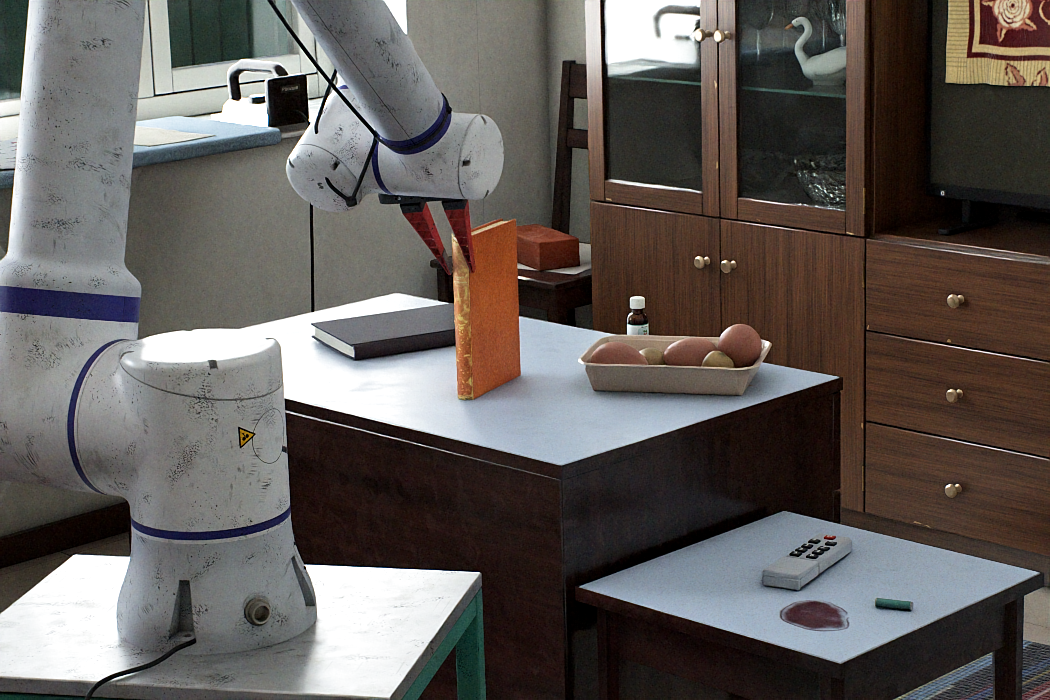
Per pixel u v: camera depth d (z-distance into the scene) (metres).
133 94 2.422
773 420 3.144
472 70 5.516
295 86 4.698
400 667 2.252
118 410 2.306
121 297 2.398
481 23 5.515
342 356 3.441
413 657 2.277
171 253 4.975
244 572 2.310
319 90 5.524
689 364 3.205
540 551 2.910
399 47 2.628
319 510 3.206
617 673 2.898
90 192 2.387
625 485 2.951
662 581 2.897
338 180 2.806
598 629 2.893
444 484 3.014
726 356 3.171
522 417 3.082
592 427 3.024
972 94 4.493
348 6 2.546
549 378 3.278
